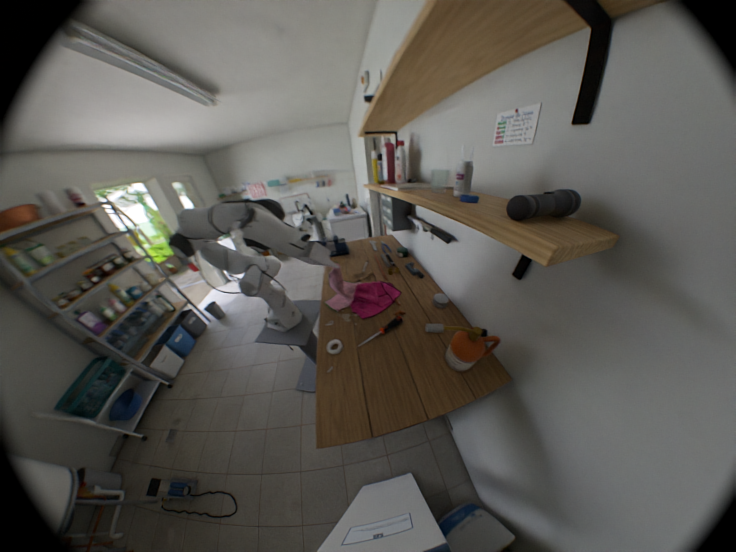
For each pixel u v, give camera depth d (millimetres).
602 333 168
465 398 360
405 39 158
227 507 467
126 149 758
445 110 380
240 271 589
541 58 120
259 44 512
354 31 578
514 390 372
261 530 419
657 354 92
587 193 158
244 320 1784
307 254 479
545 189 220
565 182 184
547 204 140
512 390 379
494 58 165
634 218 108
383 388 404
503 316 396
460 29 119
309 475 689
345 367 459
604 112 94
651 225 91
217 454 693
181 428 763
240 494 542
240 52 517
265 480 634
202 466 607
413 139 616
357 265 950
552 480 218
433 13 98
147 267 1166
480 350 353
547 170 205
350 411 359
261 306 1988
